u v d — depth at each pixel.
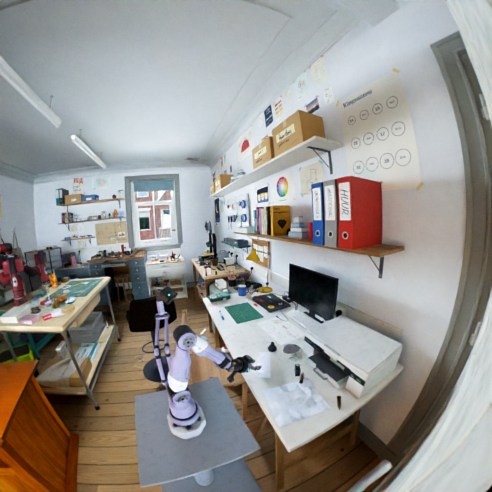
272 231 1.489
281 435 0.453
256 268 2.253
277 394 0.643
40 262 2.030
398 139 0.606
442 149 0.430
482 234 0.327
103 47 0.758
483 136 0.260
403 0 0.265
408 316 0.632
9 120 1.052
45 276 2.070
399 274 0.693
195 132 2.350
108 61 0.894
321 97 0.986
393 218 0.711
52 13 0.385
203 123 2.111
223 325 1.262
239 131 2.287
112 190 3.503
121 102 1.433
